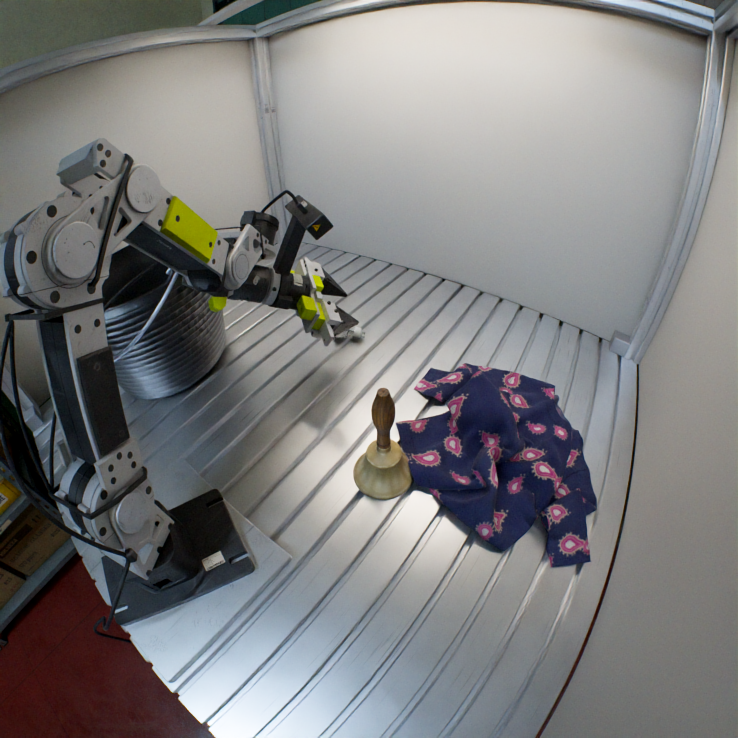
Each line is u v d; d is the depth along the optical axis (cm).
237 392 58.1
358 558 38.4
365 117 65.0
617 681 15.6
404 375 58.9
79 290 19.1
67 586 93.9
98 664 72.5
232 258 38.0
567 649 25.5
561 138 45.0
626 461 42.3
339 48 54.5
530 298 70.8
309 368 61.5
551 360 61.4
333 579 35.5
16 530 77.9
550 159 49.1
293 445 49.8
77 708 55.4
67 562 102.1
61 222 15.6
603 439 45.9
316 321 51.3
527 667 25.1
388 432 38.4
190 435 51.6
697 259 34.4
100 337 21.9
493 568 34.8
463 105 51.6
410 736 21.2
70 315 18.7
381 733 21.7
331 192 85.3
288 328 70.5
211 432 52.8
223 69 59.5
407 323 69.5
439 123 57.2
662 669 11.8
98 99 41.0
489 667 26.8
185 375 56.2
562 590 31.0
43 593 88.2
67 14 42.5
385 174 72.9
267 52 62.1
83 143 44.2
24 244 13.6
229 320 74.5
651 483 32.4
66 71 31.3
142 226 25.5
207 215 80.3
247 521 39.8
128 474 25.2
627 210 45.2
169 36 41.8
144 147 56.5
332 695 25.2
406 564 37.5
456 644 29.5
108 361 22.6
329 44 54.6
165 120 56.7
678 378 34.9
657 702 9.7
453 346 63.7
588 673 20.6
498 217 63.9
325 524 40.8
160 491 42.6
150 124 54.4
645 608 19.4
